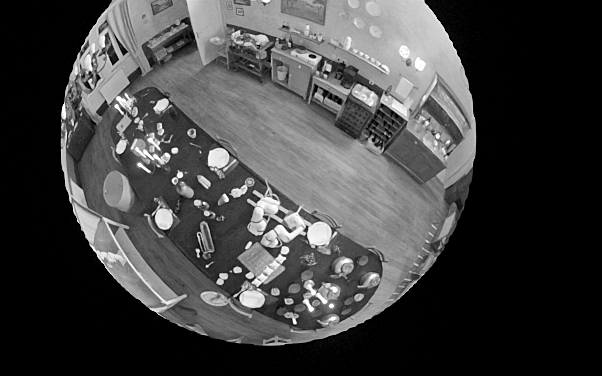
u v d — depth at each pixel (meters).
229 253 1.656
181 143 2.361
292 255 1.640
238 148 3.167
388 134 2.835
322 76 2.994
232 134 3.314
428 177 2.355
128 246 1.917
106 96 3.609
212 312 1.625
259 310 1.254
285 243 1.715
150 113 2.675
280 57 3.224
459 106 1.234
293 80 3.484
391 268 1.860
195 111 3.622
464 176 1.636
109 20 2.052
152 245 2.211
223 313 1.639
